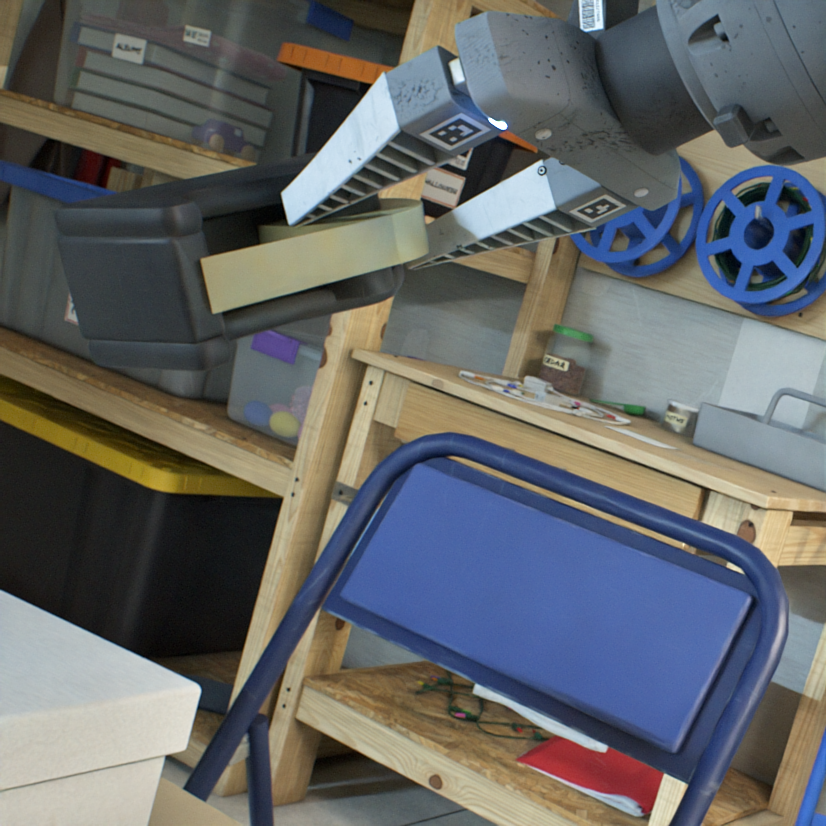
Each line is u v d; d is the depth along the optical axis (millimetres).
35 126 2567
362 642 2911
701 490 1959
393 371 2186
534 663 1077
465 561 1134
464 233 571
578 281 2699
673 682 1036
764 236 2461
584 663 1064
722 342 2556
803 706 2364
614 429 2160
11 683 529
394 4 2826
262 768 1171
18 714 504
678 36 466
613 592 1081
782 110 457
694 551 1988
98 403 2472
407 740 2204
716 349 2561
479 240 570
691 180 2557
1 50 2712
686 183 2576
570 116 471
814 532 2094
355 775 2574
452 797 2162
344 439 2294
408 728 2205
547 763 2214
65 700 529
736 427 2289
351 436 2259
